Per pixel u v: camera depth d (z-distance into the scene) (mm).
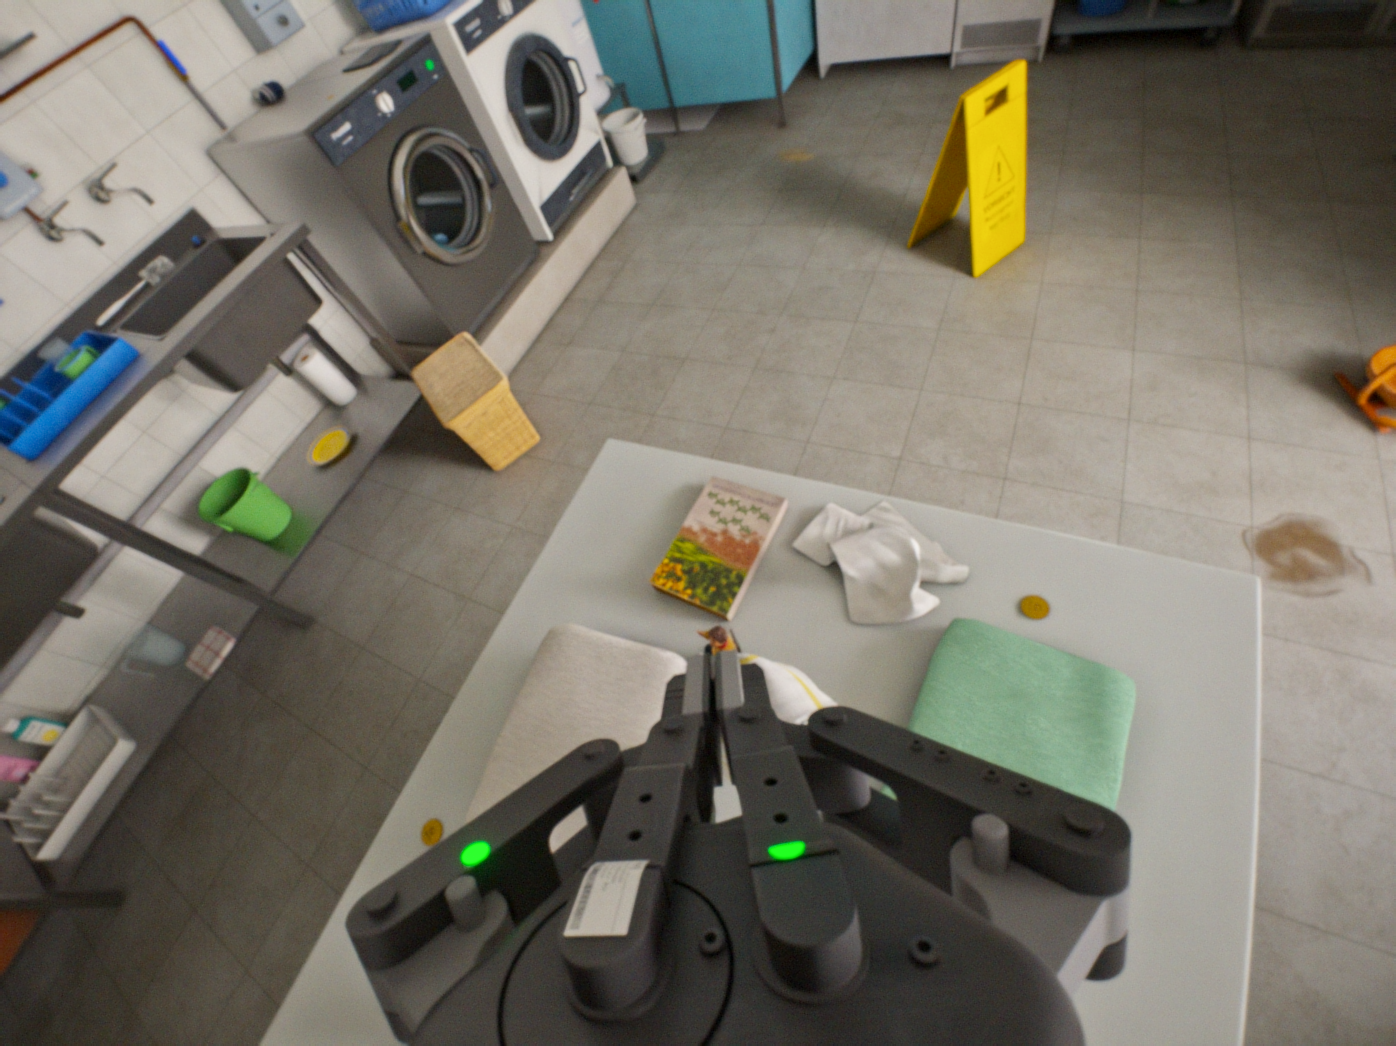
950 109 2604
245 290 1499
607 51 2945
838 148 2667
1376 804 966
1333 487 1283
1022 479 1526
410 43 1701
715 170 2858
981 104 1610
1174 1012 370
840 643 582
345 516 2204
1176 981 378
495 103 2031
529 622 698
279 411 2208
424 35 1719
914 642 562
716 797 536
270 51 1847
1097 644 514
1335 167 1802
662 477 763
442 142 1845
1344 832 961
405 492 2181
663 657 526
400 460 2294
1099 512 1419
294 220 1899
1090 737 440
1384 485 1250
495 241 2205
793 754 98
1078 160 2169
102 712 1700
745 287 2283
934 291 1991
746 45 2653
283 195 1795
